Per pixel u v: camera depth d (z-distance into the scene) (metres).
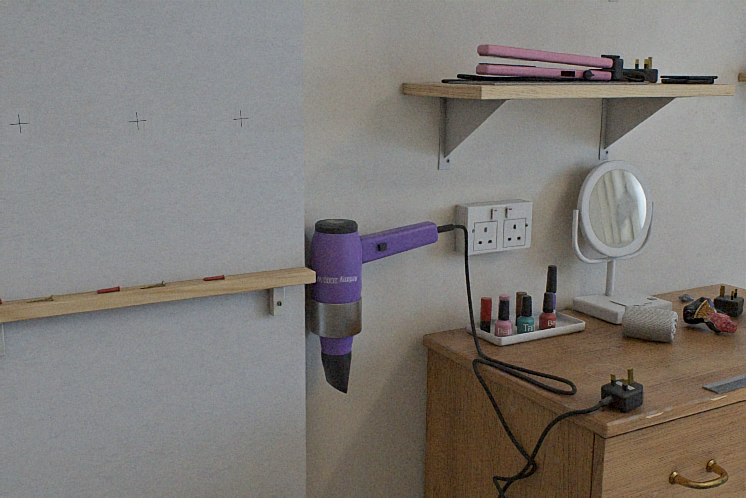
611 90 1.381
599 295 1.703
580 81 1.434
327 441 1.493
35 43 1.093
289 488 1.401
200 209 1.241
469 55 1.497
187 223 1.235
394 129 1.448
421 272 1.528
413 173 1.483
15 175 1.109
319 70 1.360
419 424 1.588
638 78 1.626
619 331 1.558
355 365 1.494
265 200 1.289
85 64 1.127
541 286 1.677
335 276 1.341
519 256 1.635
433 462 1.561
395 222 1.482
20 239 1.126
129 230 1.195
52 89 1.112
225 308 1.288
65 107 1.124
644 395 1.253
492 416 1.391
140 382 1.242
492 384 1.383
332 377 1.399
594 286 1.749
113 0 1.130
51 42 1.102
